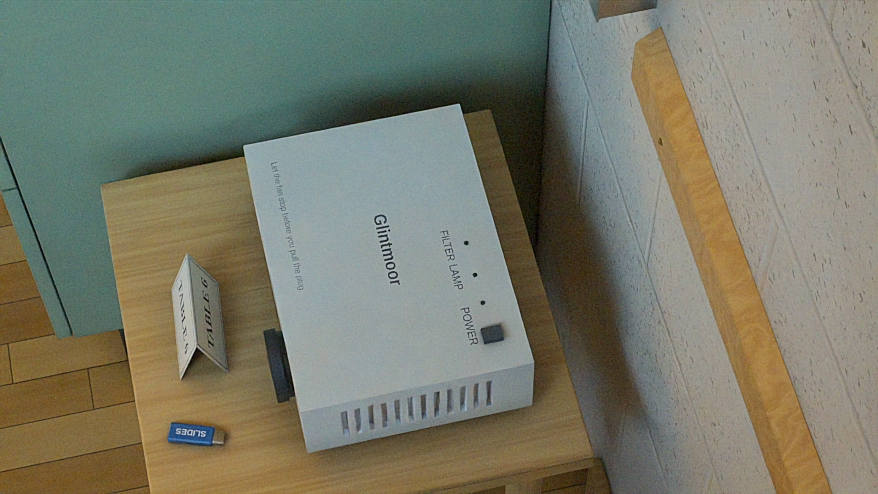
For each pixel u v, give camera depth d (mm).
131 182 1915
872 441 1165
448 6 1859
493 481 1757
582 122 1864
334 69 1903
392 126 1829
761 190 1294
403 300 1730
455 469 1749
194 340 1754
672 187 1459
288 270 1748
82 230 2042
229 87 1889
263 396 1789
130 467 2261
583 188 1928
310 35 1848
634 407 1895
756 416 1348
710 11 1329
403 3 1839
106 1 1739
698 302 1539
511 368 1694
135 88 1856
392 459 1754
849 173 1106
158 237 1881
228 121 1936
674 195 1458
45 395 2311
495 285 1737
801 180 1200
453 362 1697
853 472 1216
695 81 1408
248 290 1849
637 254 1734
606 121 1751
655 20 1491
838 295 1173
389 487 1740
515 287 1848
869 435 1168
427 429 1770
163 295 1847
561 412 1778
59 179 1954
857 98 1067
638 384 1852
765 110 1247
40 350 2343
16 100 1830
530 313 1833
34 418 2295
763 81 1238
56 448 2274
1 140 1894
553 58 1946
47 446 2276
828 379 1229
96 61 1808
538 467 1753
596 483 2127
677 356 1655
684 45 1418
